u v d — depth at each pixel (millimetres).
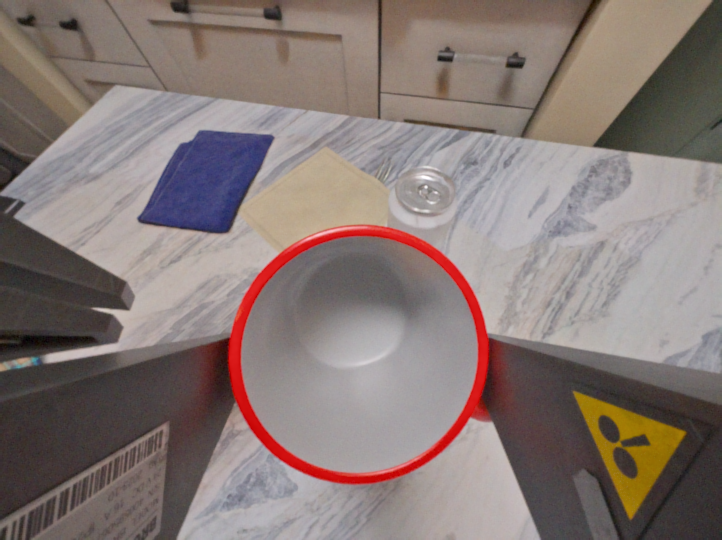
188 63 771
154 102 604
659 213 424
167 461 59
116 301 79
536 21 518
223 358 82
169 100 605
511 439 75
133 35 731
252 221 448
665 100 884
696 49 810
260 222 446
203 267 415
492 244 412
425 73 641
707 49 776
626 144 1020
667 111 868
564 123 618
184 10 614
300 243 82
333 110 790
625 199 438
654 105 925
